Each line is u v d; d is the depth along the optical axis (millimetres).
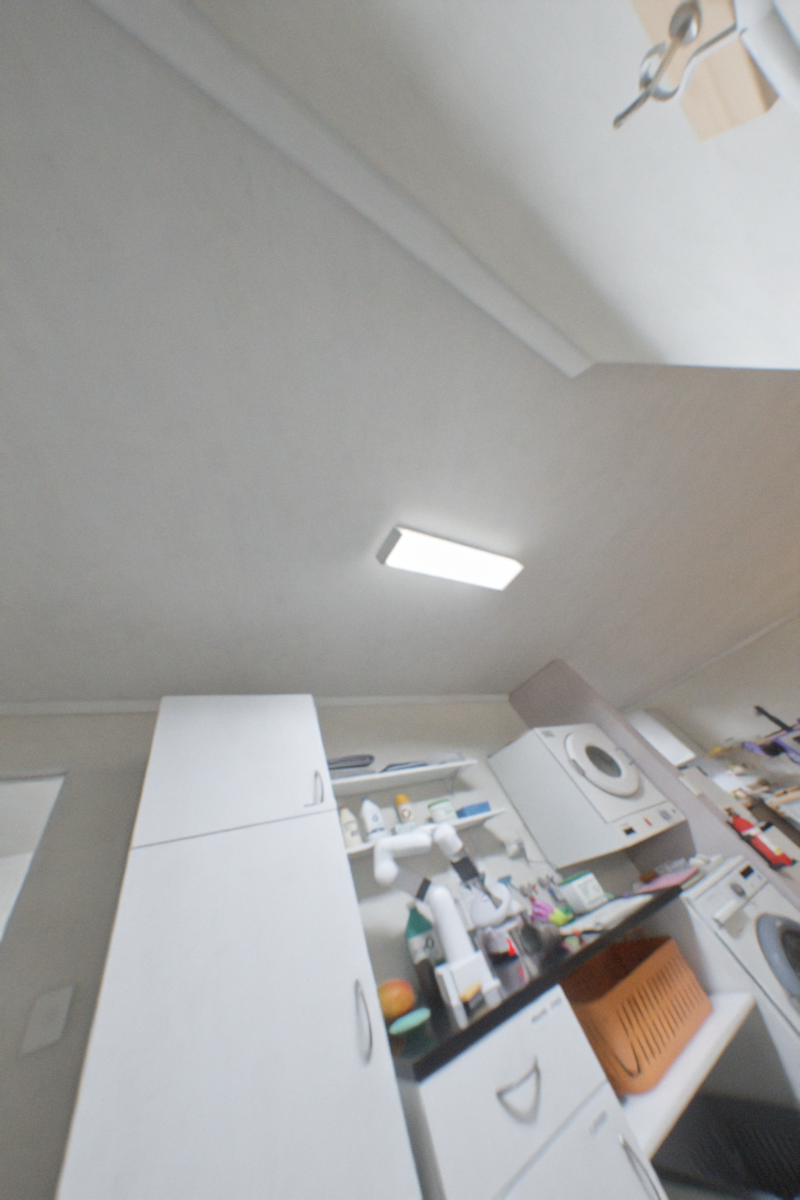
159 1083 600
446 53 400
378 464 1116
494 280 813
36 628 1214
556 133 431
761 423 1451
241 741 1185
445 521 1370
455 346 930
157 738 1085
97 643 1338
